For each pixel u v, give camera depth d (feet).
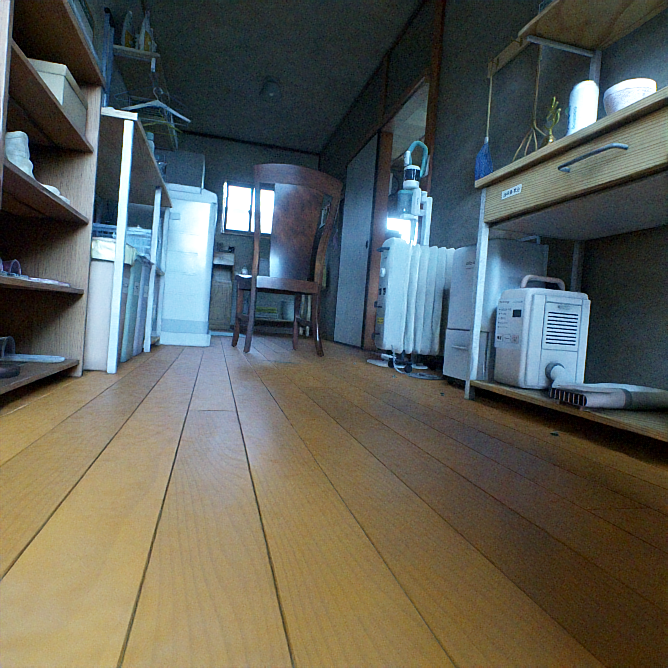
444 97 8.836
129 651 0.951
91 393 3.584
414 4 10.281
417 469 2.320
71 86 3.701
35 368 3.552
